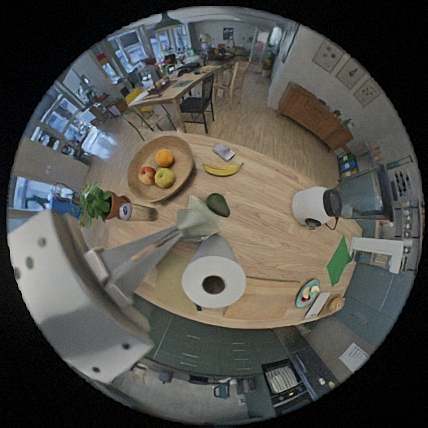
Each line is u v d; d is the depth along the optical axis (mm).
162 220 381
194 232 168
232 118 1399
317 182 1325
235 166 356
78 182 1184
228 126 1383
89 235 1274
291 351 490
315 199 254
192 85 733
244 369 376
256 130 1380
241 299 339
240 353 631
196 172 392
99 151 1405
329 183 1327
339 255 362
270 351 609
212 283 179
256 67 1741
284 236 375
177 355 481
